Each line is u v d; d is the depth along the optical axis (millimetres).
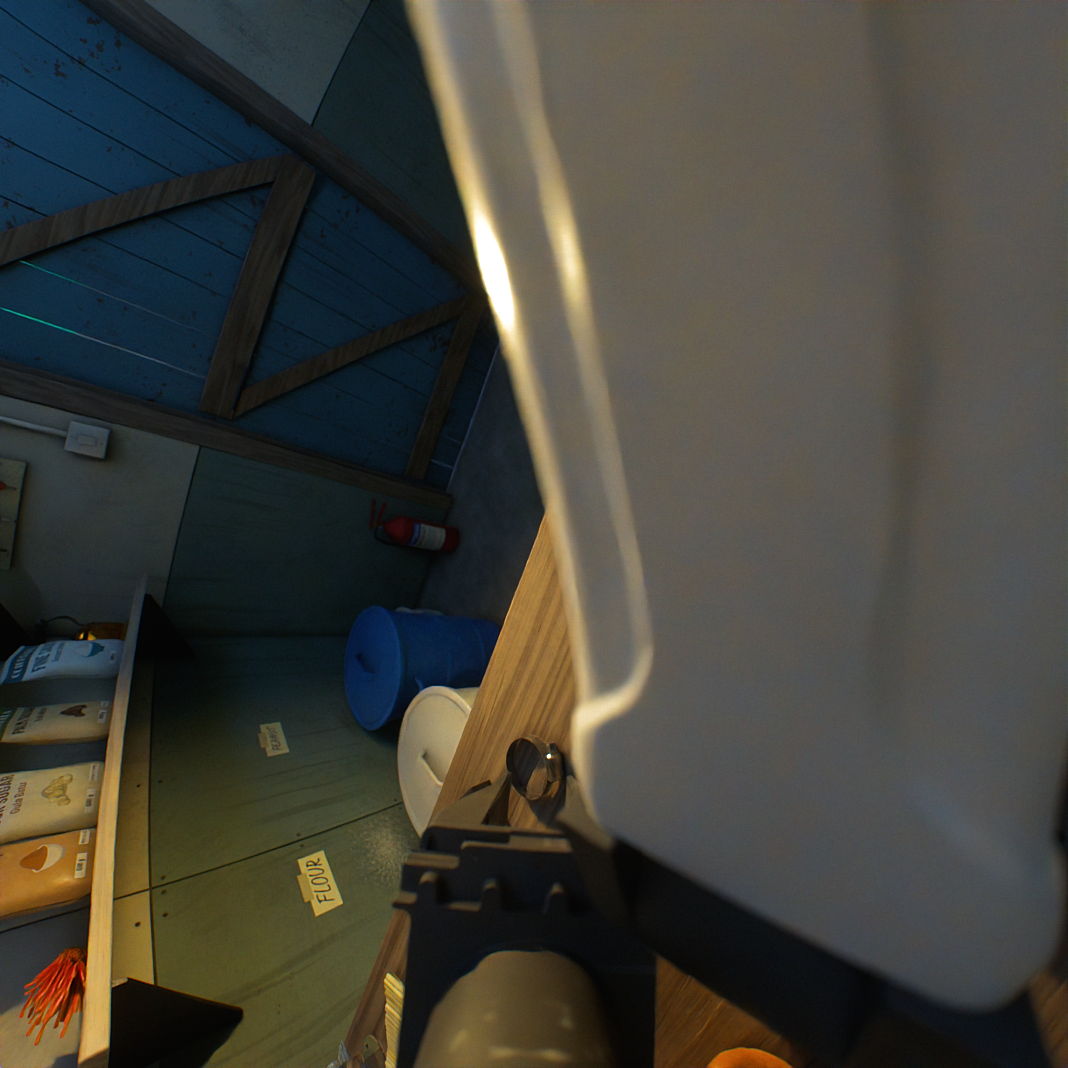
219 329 1088
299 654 1411
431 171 1273
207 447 1123
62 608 978
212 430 1113
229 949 536
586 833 64
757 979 53
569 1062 61
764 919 55
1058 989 93
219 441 1135
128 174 818
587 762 58
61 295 819
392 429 1593
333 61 960
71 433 869
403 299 1438
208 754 867
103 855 404
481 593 1603
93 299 867
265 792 837
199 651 1200
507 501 1591
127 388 983
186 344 1045
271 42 850
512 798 269
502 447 1675
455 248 1435
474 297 1622
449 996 85
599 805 61
